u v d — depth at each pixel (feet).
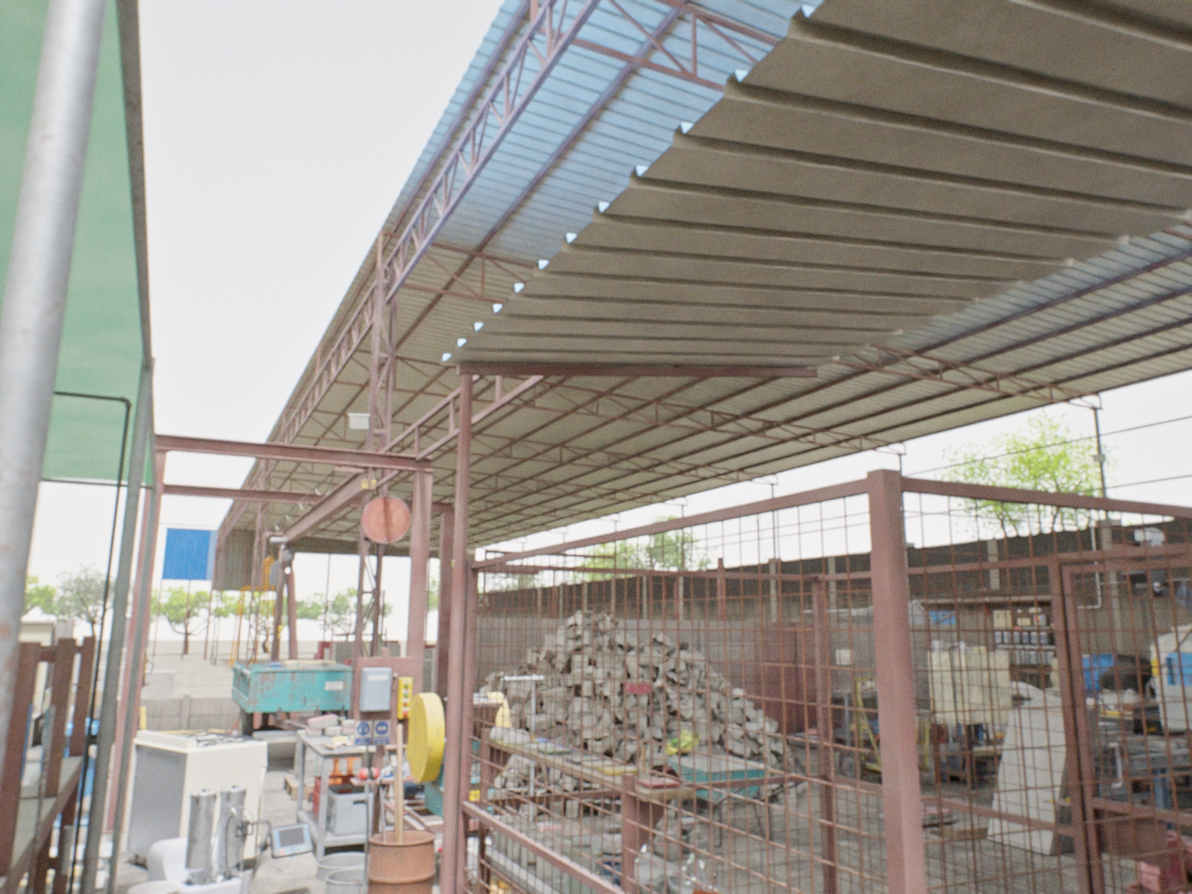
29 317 2.595
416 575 30.700
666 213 8.870
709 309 12.301
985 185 9.135
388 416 38.802
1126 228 10.786
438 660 41.250
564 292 10.935
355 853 23.341
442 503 42.939
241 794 19.003
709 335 13.668
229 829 18.750
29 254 2.630
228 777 21.418
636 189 8.248
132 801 22.349
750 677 46.322
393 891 16.182
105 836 25.058
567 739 30.908
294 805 29.624
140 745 22.556
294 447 29.954
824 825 14.983
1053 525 6.265
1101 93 7.544
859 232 9.963
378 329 39.315
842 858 23.152
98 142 5.588
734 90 6.822
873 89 6.915
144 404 10.010
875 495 5.605
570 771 9.457
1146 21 6.568
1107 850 10.688
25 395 2.559
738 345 14.478
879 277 11.678
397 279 40.117
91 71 2.829
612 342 13.475
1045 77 7.224
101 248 7.116
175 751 21.382
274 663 44.628
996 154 8.320
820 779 15.077
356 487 32.269
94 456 15.449
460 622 12.857
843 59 6.452
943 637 52.542
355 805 23.160
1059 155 8.495
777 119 7.224
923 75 6.788
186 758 21.000
